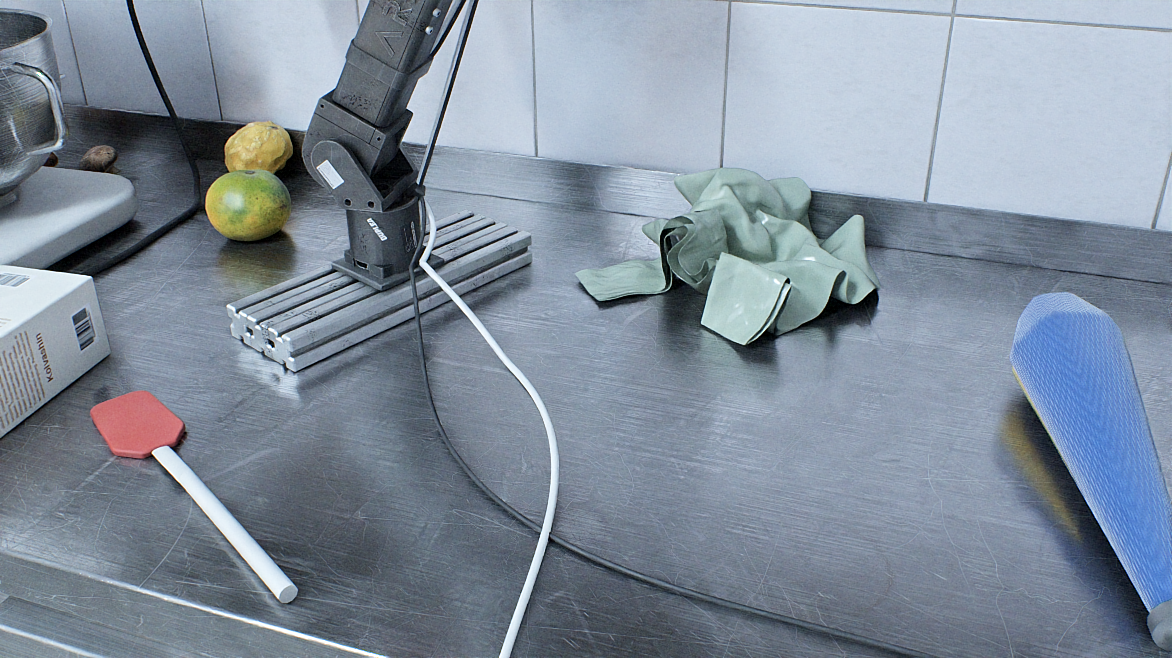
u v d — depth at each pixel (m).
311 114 1.221
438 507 0.694
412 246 0.912
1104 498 0.644
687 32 1.032
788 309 0.904
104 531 0.675
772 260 0.984
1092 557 0.645
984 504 0.691
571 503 0.696
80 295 0.827
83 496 0.706
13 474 0.728
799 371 0.838
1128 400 0.689
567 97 1.105
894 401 0.799
